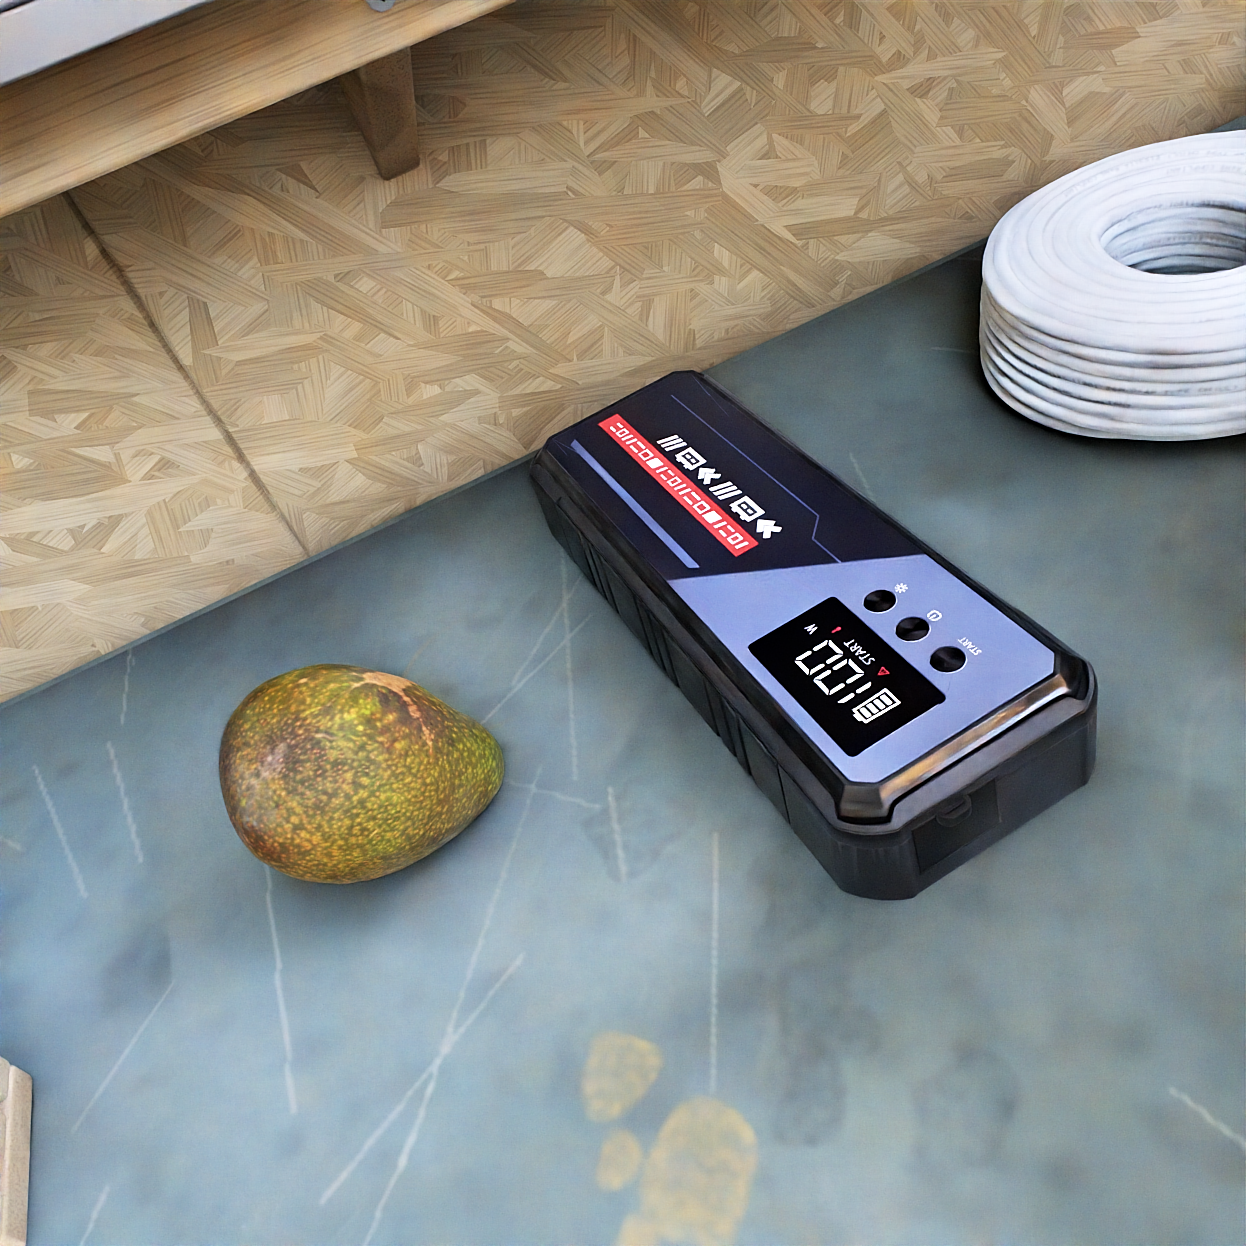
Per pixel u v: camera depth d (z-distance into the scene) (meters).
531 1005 0.333
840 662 0.336
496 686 0.436
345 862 0.333
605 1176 0.291
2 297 0.419
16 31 0.225
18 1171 0.332
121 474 0.479
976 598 0.340
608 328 0.529
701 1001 0.319
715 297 0.542
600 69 0.455
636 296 0.525
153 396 0.464
